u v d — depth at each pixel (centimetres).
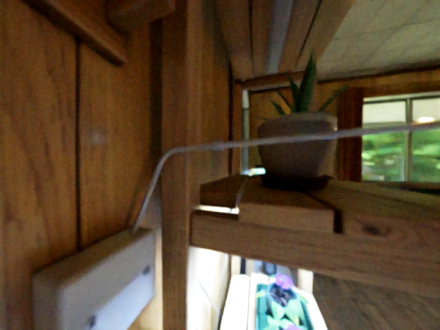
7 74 6.8
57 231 8.8
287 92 208.0
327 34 37.9
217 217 13.6
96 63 10.7
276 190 18.5
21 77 7.2
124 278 10.0
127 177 13.6
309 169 18.5
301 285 54.4
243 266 133.7
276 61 45.1
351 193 16.9
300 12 32.5
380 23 111.9
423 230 8.6
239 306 47.2
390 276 9.5
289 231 11.5
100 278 8.4
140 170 15.1
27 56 7.4
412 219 8.8
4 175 6.8
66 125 9.1
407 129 8.3
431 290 8.9
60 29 8.6
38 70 7.8
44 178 8.2
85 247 10.3
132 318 10.7
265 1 30.4
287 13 30.6
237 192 17.0
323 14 32.8
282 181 19.6
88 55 10.1
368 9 102.1
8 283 7.0
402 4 97.6
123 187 13.2
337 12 32.2
